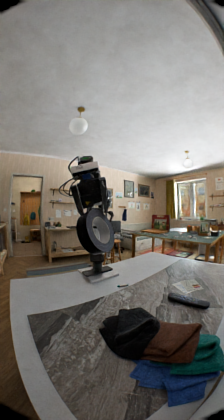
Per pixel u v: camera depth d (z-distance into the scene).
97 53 0.727
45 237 3.114
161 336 0.247
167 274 0.787
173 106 1.492
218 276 0.630
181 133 2.177
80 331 0.323
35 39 0.387
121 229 4.417
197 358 0.145
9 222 2.628
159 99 1.398
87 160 0.457
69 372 0.152
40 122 1.789
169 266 0.920
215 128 1.757
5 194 2.581
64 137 2.418
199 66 0.710
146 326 0.285
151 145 2.821
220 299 0.412
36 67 0.739
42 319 0.343
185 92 1.169
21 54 0.493
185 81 0.989
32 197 4.661
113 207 4.497
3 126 1.584
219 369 0.085
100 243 0.367
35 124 1.811
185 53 0.606
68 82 1.085
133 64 0.875
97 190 0.456
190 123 1.813
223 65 0.557
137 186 5.180
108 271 0.838
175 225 5.021
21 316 0.322
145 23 0.361
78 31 0.434
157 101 1.444
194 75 0.859
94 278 0.727
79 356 0.216
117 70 0.969
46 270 2.262
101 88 1.250
